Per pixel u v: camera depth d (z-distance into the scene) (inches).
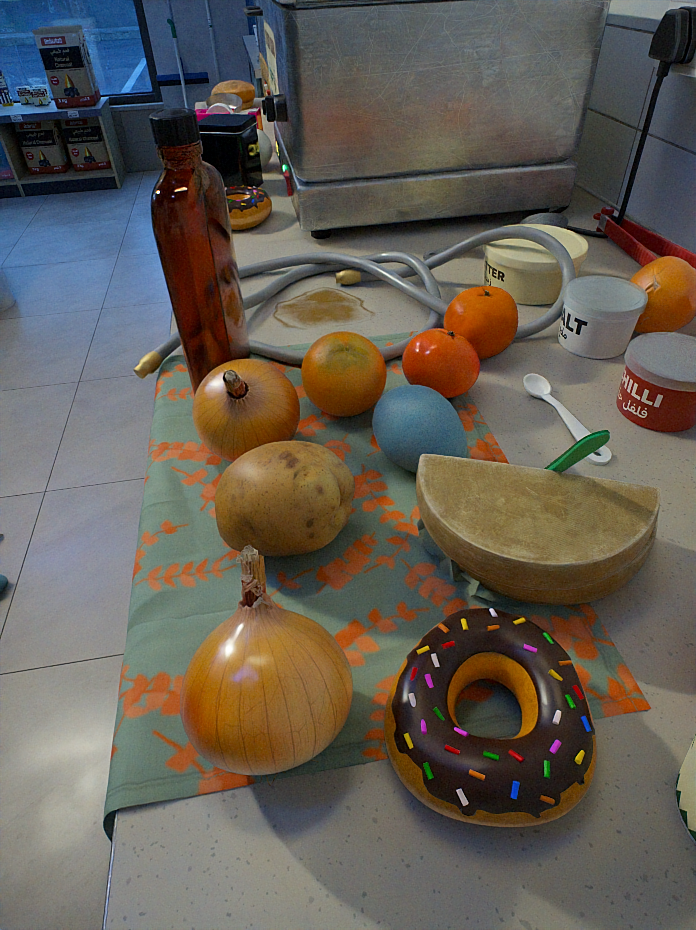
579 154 35.26
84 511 65.77
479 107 27.08
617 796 10.39
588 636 12.74
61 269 116.96
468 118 27.31
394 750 10.13
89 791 43.71
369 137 27.14
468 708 11.64
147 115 158.80
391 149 27.64
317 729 9.45
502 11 24.79
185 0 144.19
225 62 153.79
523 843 9.90
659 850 9.76
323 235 30.44
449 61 25.67
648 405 17.49
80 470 71.04
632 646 12.56
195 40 149.70
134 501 66.69
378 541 14.96
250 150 35.61
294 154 27.54
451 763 9.40
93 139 151.03
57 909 38.36
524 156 28.87
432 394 15.81
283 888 9.54
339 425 18.63
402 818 10.24
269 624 10.06
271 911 9.32
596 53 26.48
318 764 10.92
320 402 18.00
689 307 20.50
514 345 21.96
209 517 15.80
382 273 24.72
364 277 25.95
